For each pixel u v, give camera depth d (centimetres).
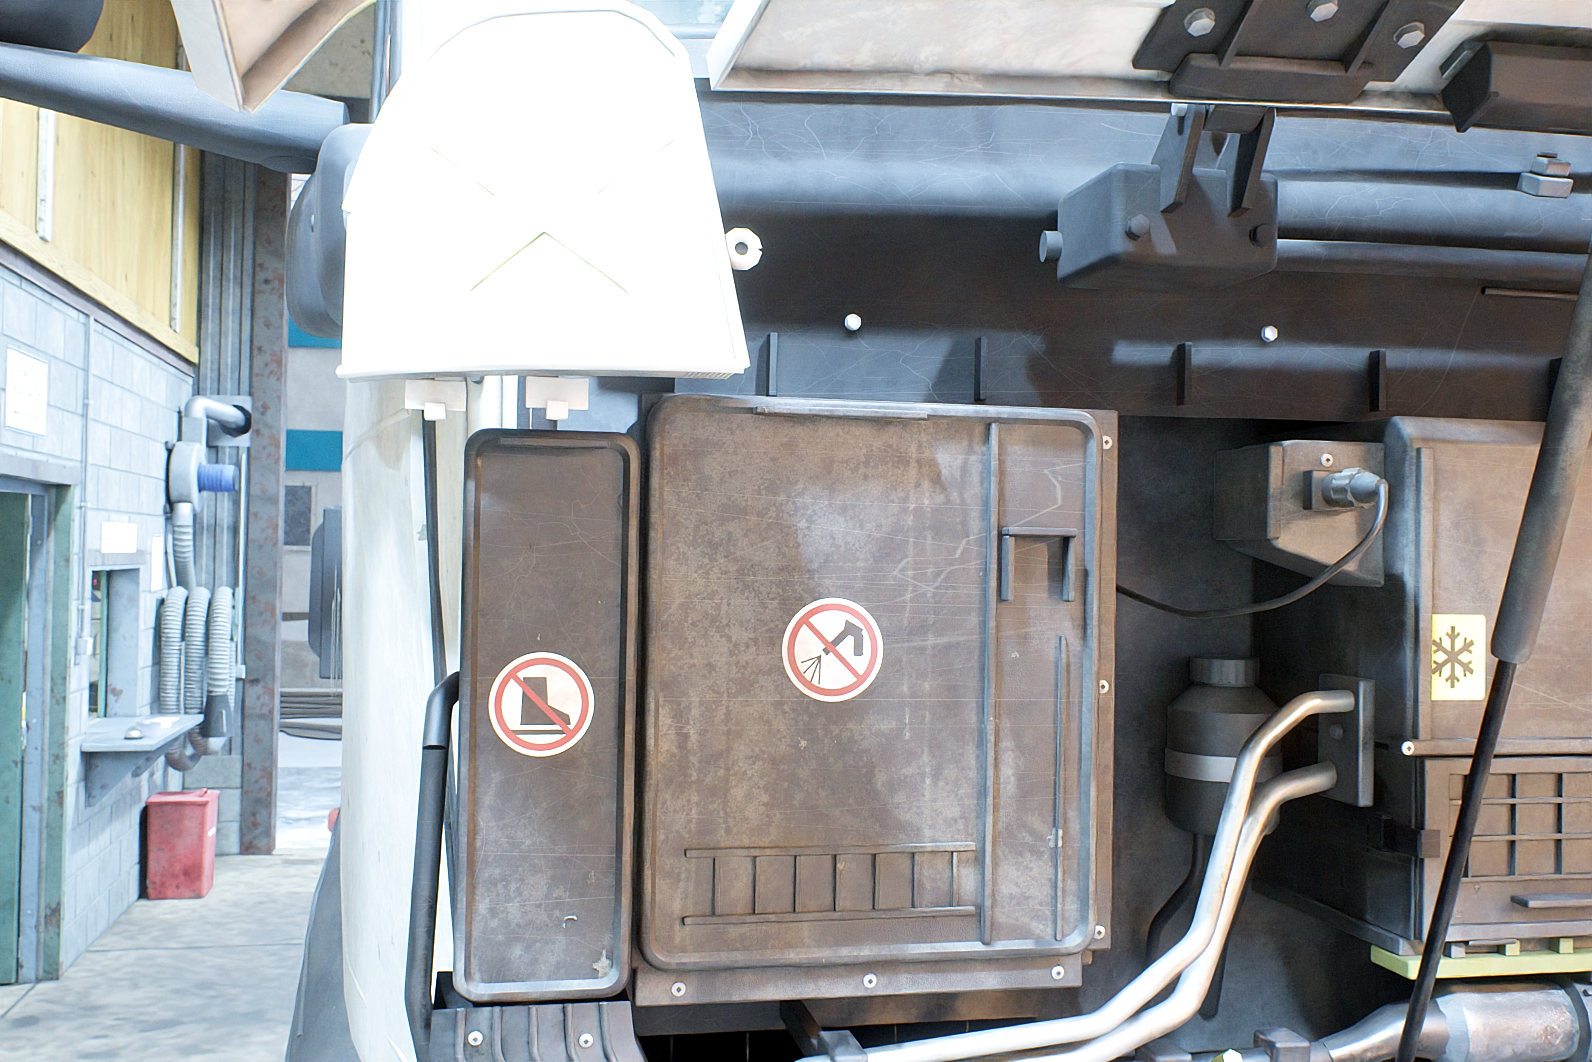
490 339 84.1
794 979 101.9
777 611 100.2
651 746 97.6
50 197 571.2
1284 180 104.5
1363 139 106.8
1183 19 80.3
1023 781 103.7
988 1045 103.2
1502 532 109.8
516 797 94.7
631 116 85.1
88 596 656.0
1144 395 113.9
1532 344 117.5
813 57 80.4
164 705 782.3
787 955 99.5
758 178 102.5
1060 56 82.9
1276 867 126.5
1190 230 93.3
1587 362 74.3
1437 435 109.3
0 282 529.1
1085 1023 104.8
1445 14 82.2
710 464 99.4
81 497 641.2
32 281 562.4
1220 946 111.1
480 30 88.0
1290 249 101.8
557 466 95.5
